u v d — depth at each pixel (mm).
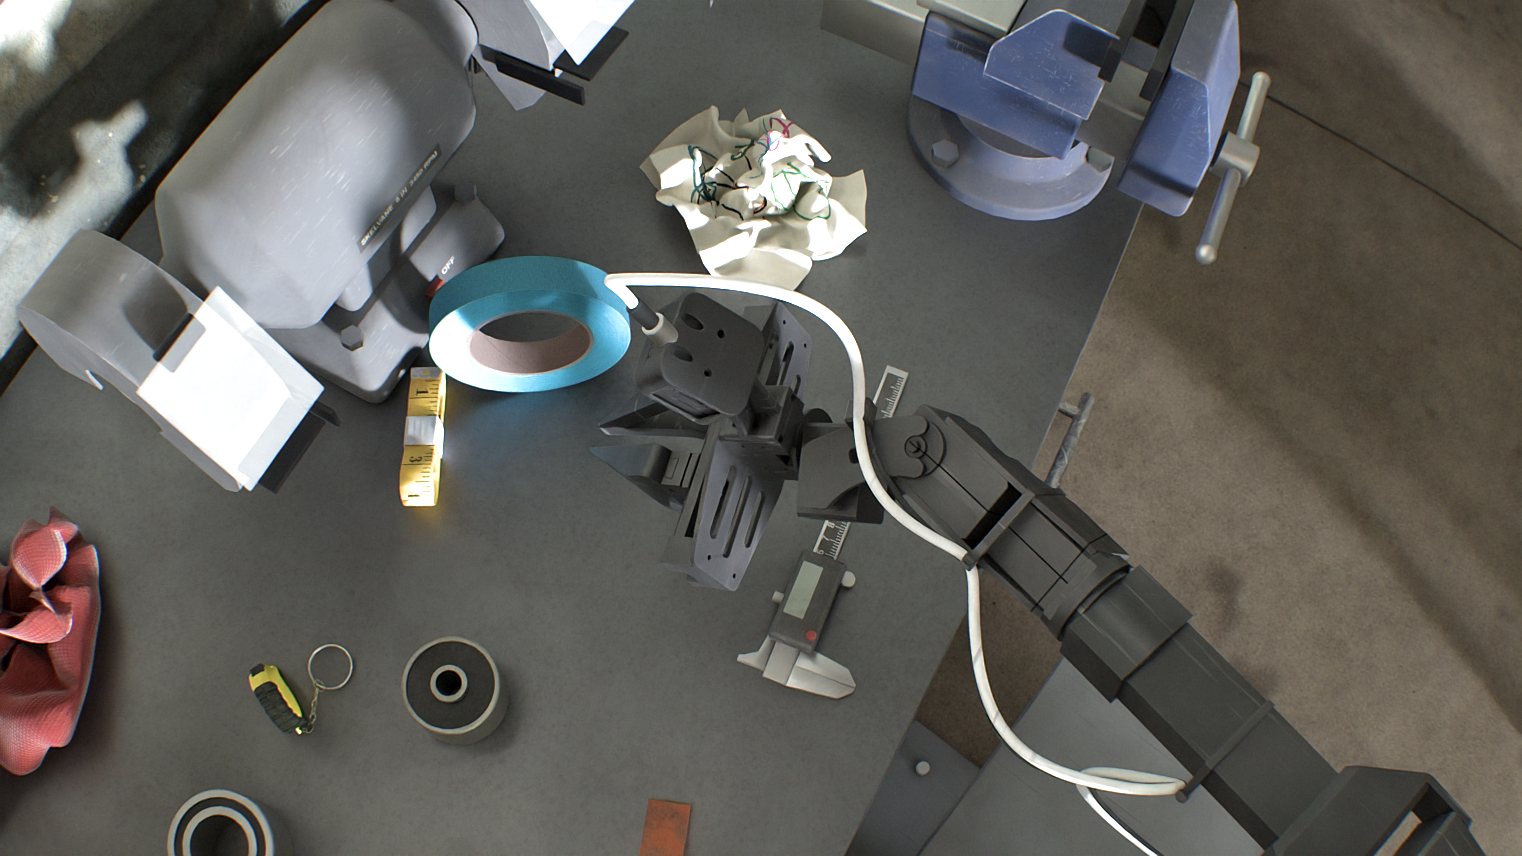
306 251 635
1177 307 1880
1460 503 1741
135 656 705
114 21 749
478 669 676
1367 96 2130
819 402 797
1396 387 1832
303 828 665
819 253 844
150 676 700
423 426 757
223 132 627
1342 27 2218
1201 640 471
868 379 805
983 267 848
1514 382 1850
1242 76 2124
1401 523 1723
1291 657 1627
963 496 517
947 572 748
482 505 759
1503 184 2060
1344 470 1761
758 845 672
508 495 762
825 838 675
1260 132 2061
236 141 621
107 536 740
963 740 1572
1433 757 1555
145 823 659
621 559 746
